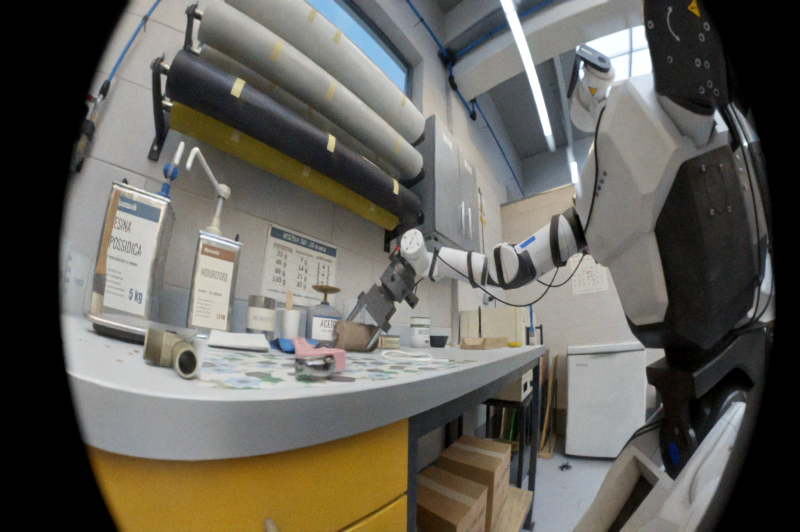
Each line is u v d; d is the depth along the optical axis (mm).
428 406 285
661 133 147
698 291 139
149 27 280
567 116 3456
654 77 132
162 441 75
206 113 401
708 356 142
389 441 243
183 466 89
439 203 1149
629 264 246
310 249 858
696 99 94
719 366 123
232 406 118
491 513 776
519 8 1487
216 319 409
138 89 313
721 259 117
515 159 4574
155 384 88
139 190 260
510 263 506
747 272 93
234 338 345
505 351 792
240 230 649
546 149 4608
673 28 81
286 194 795
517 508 888
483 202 2478
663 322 191
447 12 2421
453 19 2319
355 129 793
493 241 2620
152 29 295
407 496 276
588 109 314
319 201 914
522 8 1480
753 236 88
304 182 753
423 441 1293
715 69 56
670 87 118
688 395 152
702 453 108
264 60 496
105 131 232
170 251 457
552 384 1868
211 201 570
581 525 238
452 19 2332
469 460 922
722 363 121
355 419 197
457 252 605
